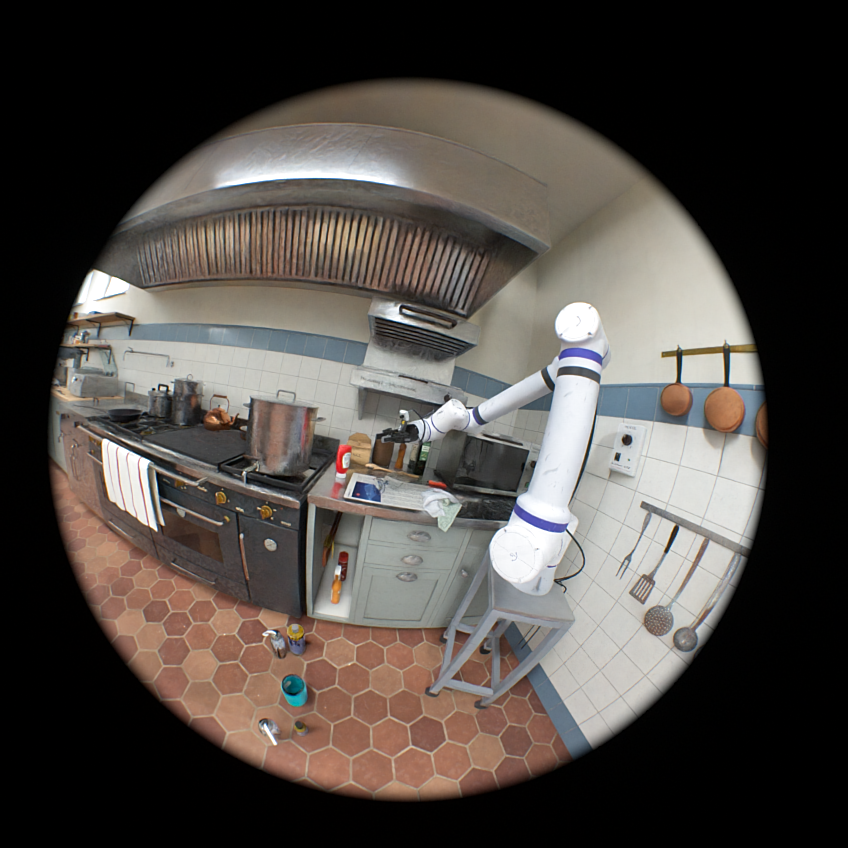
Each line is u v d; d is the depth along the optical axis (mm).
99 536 496
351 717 439
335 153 338
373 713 477
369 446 1243
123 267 525
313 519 760
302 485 765
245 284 1095
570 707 362
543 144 379
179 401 918
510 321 1426
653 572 378
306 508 799
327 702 481
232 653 522
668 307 413
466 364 1444
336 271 1103
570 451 407
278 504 693
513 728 391
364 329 1319
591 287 840
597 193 509
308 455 898
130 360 993
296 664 616
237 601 812
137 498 497
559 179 555
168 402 973
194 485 550
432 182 409
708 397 275
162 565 713
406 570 853
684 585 259
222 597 783
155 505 553
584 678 409
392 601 890
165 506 620
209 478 625
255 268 1009
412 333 1123
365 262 1057
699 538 269
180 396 916
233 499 666
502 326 1426
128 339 943
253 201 651
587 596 621
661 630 247
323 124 277
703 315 270
